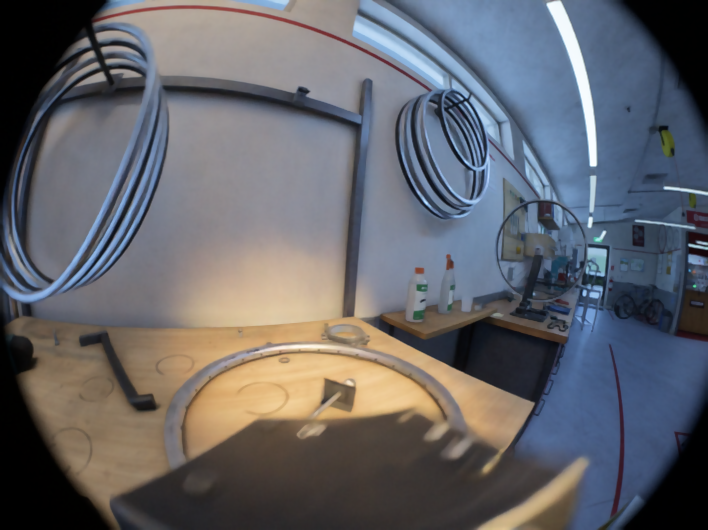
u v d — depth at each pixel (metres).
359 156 0.686
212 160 0.463
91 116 0.173
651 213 2.330
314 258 0.677
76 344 0.161
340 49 0.605
